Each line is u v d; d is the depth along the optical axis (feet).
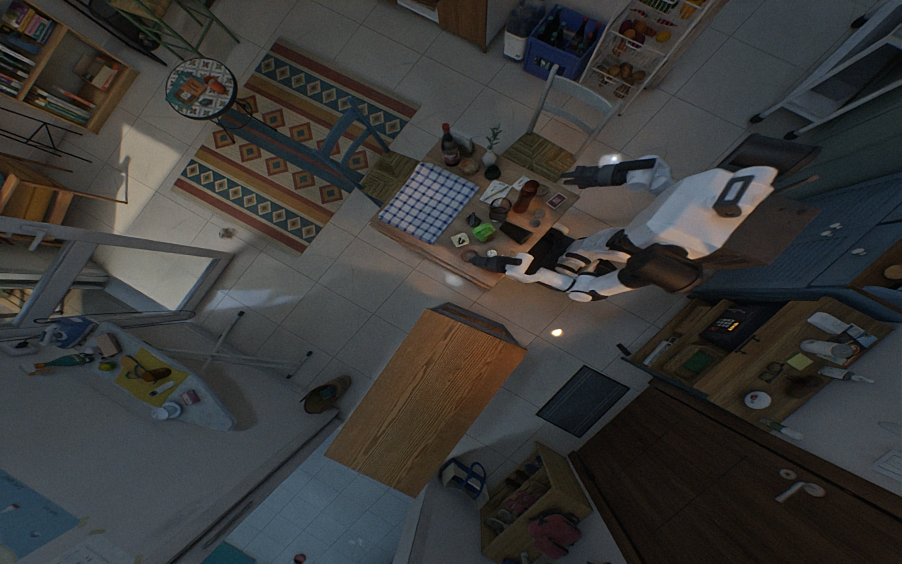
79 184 7.909
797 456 3.590
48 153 7.894
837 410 3.652
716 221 2.148
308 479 7.709
